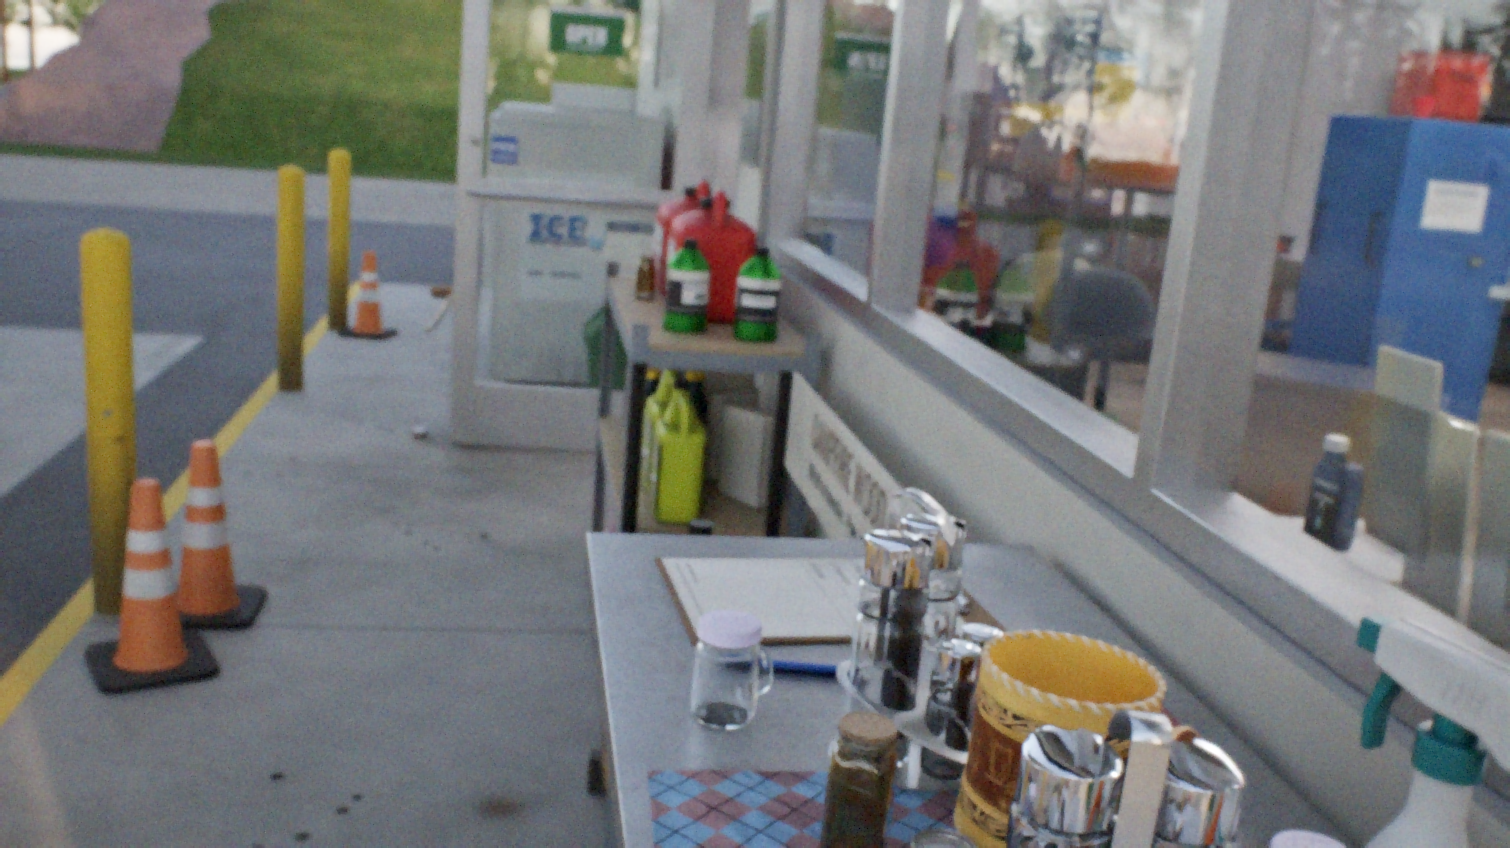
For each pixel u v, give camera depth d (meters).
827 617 1.304
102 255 3.147
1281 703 1.115
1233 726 1.188
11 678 2.979
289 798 2.600
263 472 4.666
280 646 3.281
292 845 2.443
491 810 2.626
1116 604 1.433
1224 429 1.414
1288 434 5.116
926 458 2.126
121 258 3.177
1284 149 1.346
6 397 5.351
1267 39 1.314
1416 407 1.417
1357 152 5.979
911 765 1.022
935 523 1.034
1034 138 2.294
